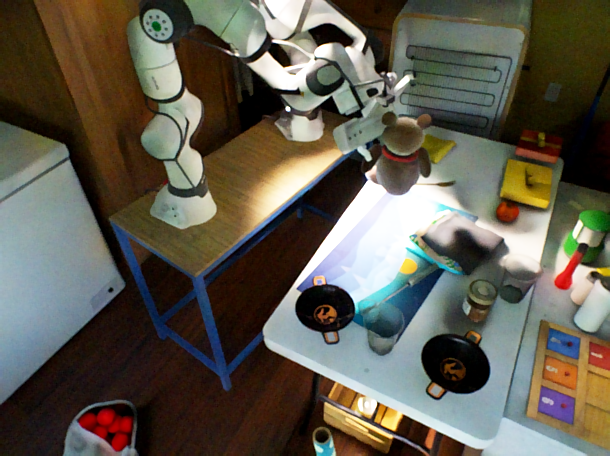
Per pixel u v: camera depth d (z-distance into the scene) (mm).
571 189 1688
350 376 1118
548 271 1403
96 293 2083
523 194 1508
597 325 1216
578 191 1679
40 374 1954
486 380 1039
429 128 1934
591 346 1202
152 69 1179
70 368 1972
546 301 1321
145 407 1840
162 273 2356
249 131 1945
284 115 1905
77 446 1587
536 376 1143
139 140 2057
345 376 1119
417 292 1298
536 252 1407
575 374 1146
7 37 1656
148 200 1623
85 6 1627
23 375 1867
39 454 1715
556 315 1285
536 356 1184
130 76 1899
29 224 1673
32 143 1699
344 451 1704
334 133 1241
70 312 1982
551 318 1278
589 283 1257
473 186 1646
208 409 1829
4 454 1717
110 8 1717
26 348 1837
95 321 2147
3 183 1537
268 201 1608
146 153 2120
